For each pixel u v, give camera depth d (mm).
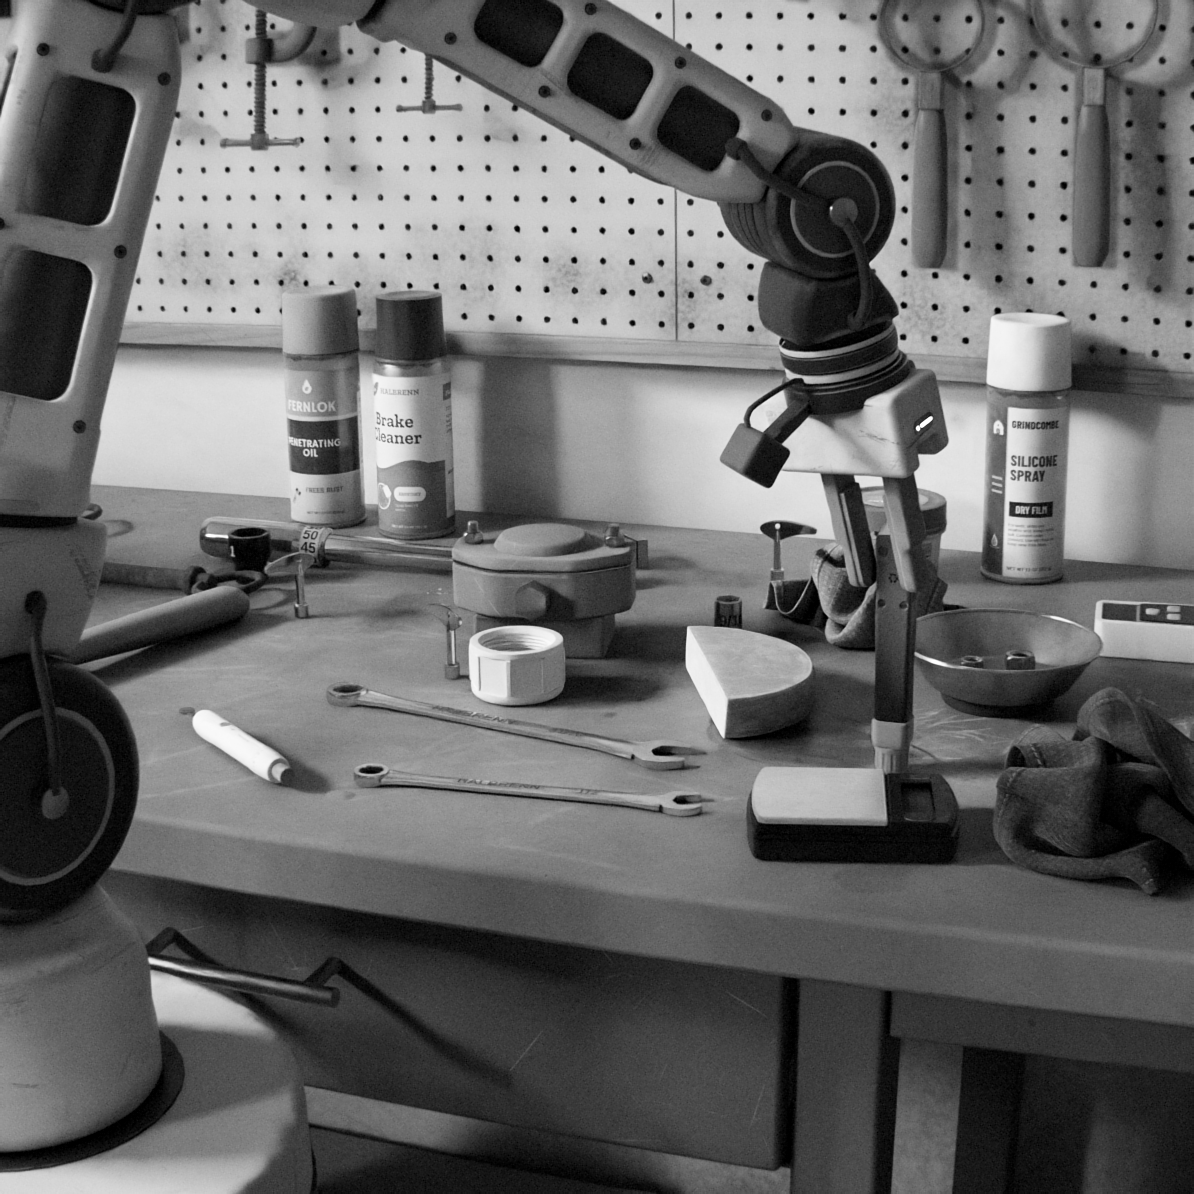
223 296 1791
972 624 1334
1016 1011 1022
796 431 1089
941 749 1206
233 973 1117
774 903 1006
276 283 1769
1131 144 1488
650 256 1646
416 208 1704
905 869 1041
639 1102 1098
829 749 1207
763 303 1069
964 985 978
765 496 1699
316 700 1304
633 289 1686
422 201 1700
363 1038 1150
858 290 1031
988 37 1501
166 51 863
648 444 1721
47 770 887
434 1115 2004
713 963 1023
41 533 881
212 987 1178
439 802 1137
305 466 1709
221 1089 980
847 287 1028
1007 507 1525
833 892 1016
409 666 1369
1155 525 1592
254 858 1102
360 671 1360
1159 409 1564
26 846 885
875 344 1046
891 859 1046
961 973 977
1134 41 1463
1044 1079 1764
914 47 1523
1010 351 1491
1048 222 1528
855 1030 1051
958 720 1253
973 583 1543
